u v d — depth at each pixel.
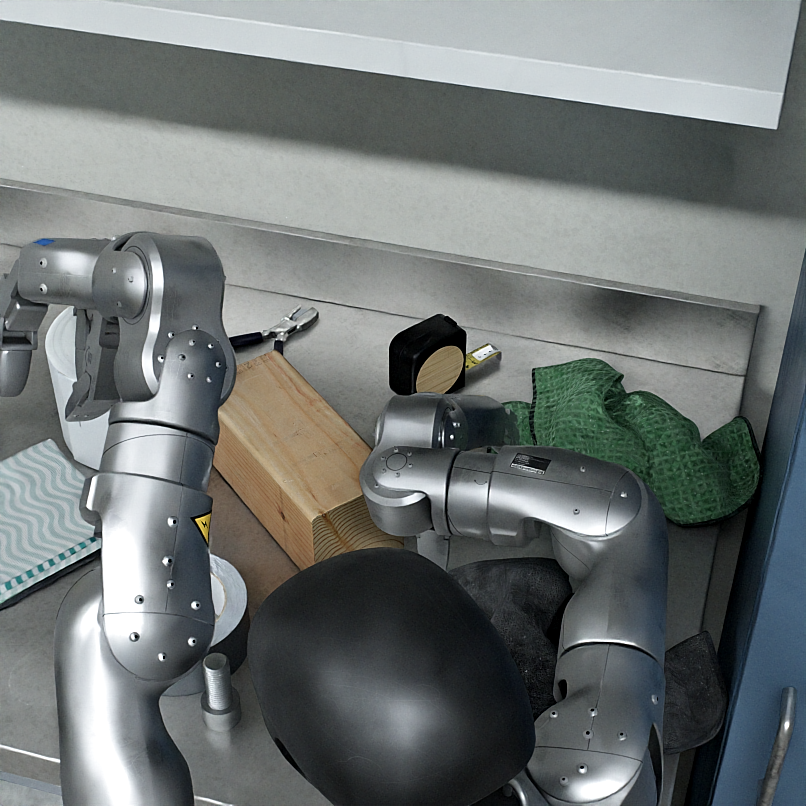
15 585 1.217
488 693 0.635
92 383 0.856
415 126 1.387
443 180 1.416
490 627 0.667
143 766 0.724
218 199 1.510
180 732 1.113
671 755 1.098
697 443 1.276
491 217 1.428
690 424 1.285
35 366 1.452
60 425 1.384
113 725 0.726
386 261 1.478
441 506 0.977
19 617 1.201
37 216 1.575
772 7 1.033
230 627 1.131
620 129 1.327
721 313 1.401
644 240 1.394
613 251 1.412
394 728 0.620
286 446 1.229
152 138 1.485
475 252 1.459
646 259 1.407
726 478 1.297
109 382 0.857
